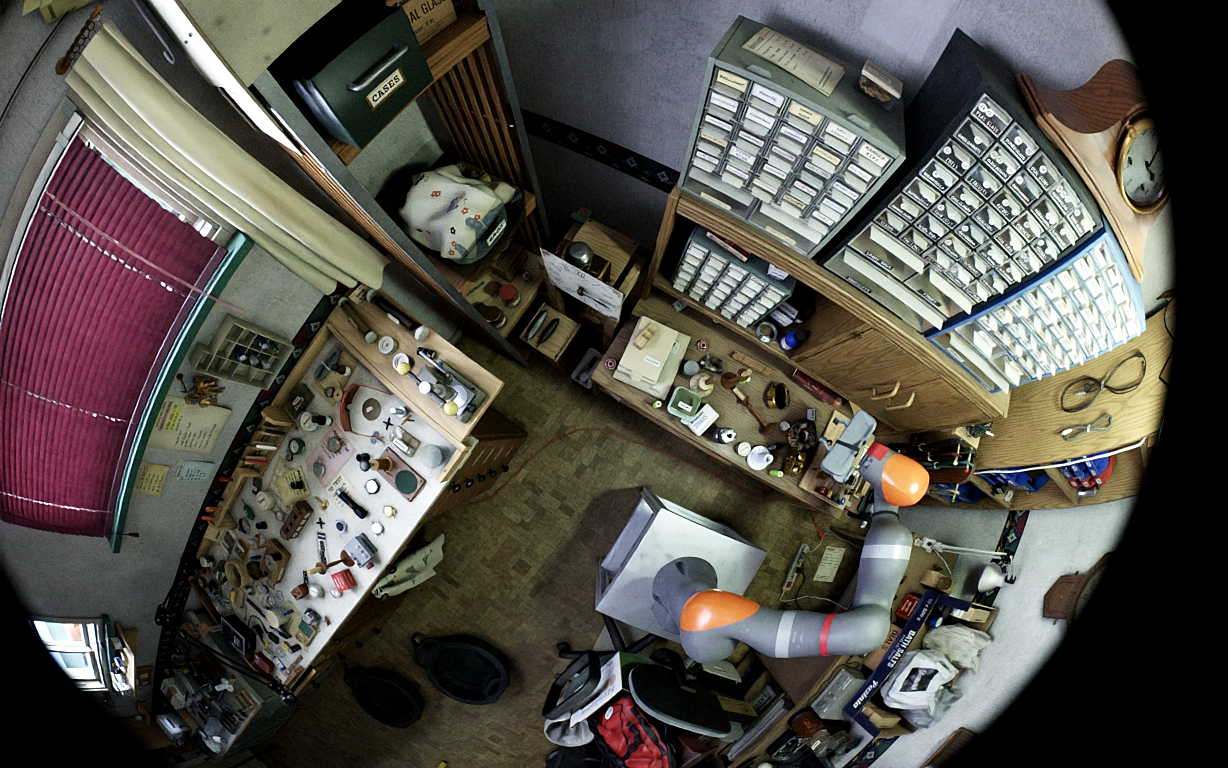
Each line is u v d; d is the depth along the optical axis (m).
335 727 0.976
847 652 0.348
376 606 1.233
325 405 1.028
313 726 0.944
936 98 0.292
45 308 0.240
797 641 0.461
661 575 1.000
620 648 1.190
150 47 0.308
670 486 1.607
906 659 0.391
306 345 1.070
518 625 1.386
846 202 0.474
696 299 1.080
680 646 1.237
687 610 0.692
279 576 0.780
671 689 0.672
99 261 0.359
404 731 1.029
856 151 0.409
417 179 0.908
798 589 1.227
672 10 0.628
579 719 0.665
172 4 0.179
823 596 1.196
